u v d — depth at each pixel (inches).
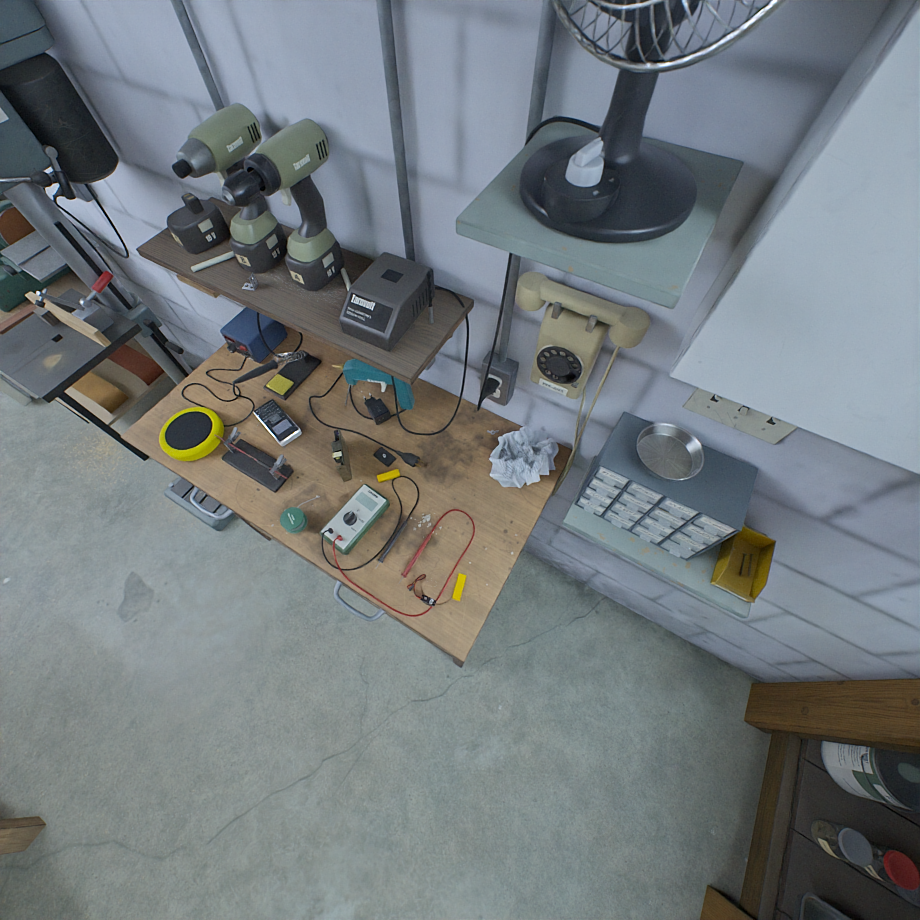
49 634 67.02
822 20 14.67
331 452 42.21
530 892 51.57
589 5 17.39
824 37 14.93
